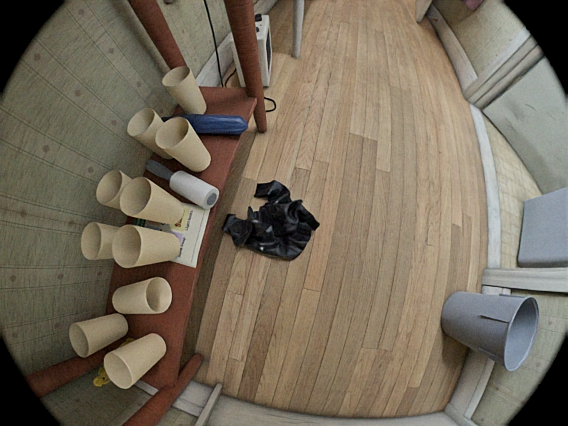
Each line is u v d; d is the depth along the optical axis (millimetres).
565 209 278
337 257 507
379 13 821
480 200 530
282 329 468
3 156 102
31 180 164
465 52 584
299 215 495
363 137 591
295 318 474
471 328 325
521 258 441
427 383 404
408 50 717
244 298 489
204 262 512
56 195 220
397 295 477
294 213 475
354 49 704
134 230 270
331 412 403
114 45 226
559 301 169
